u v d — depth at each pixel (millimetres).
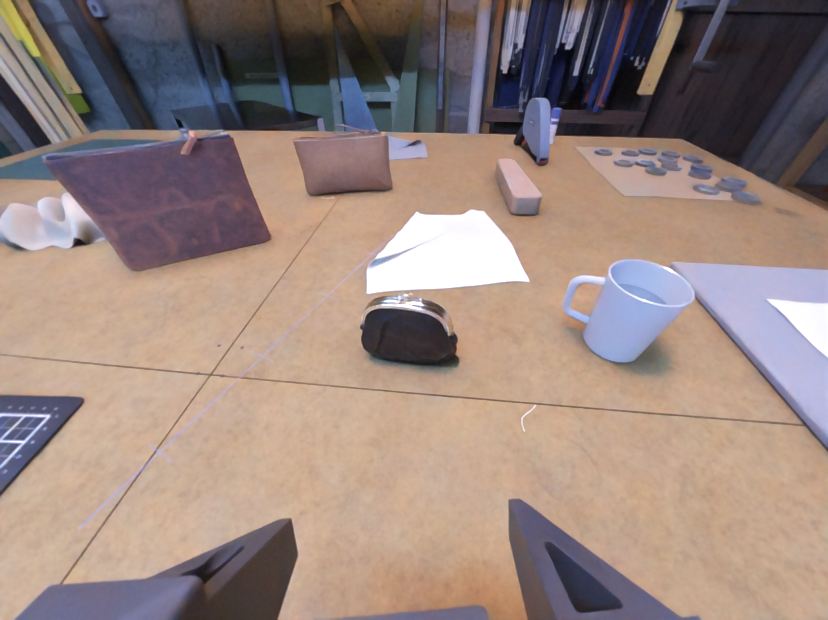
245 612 72
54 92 1325
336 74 2069
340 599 196
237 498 240
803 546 213
